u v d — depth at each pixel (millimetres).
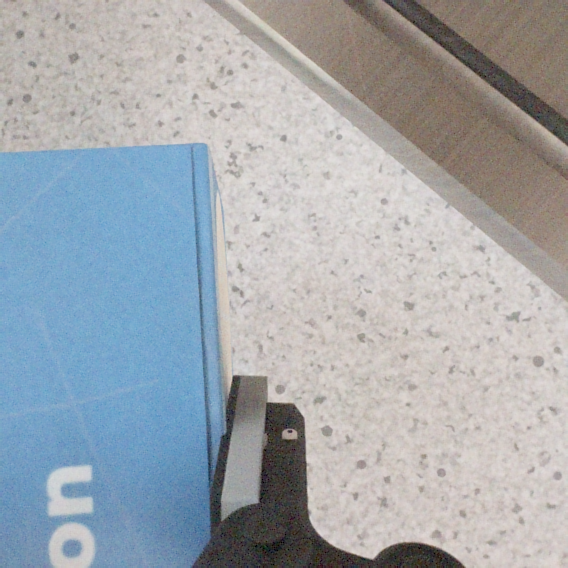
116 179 96
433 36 179
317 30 186
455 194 180
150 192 96
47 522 90
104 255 95
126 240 95
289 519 75
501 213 177
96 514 91
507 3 187
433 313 183
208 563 68
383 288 185
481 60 176
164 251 95
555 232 175
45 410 92
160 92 197
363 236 187
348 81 184
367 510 180
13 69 202
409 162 184
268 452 97
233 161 193
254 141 193
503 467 178
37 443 91
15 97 201
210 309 95
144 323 94
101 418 92
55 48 201
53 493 91
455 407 180
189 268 95
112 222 95
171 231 96
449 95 181
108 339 93
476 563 176
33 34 202
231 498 80
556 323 180
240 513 76
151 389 93
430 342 183
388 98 182
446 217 186
